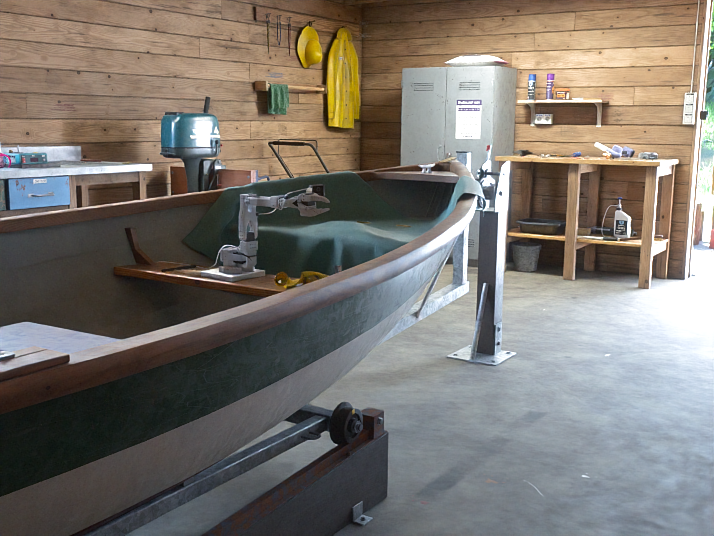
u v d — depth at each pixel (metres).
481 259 4.170
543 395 3.624
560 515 2.524
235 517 2.056
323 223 3.066
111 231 2.950
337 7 7.197
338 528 2.405
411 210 3.620
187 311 2.944
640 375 3.930
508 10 6.796
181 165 5.848
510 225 7.035
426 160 6.867
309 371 1.788
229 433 1.592
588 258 6.656
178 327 1.399
